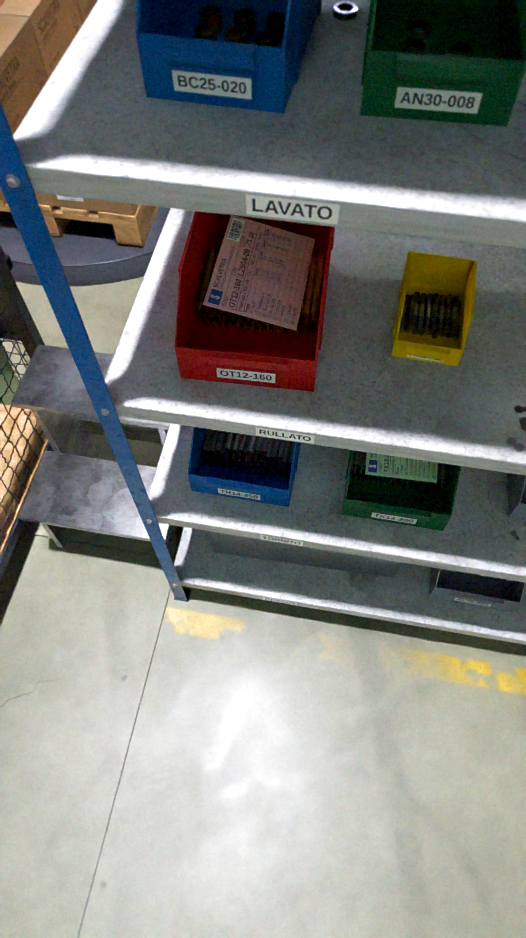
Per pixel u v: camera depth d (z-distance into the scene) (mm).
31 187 632
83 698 1655
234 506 1319
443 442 923
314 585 1649
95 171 609
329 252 918
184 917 1418
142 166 612
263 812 1521
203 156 619
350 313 1051
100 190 624
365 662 1696
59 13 2313
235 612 1767
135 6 767
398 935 1399
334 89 676
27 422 1911
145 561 1845
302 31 674
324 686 1666
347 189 593
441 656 1703
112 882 1452
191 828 1505
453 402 959
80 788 1549
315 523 1299
